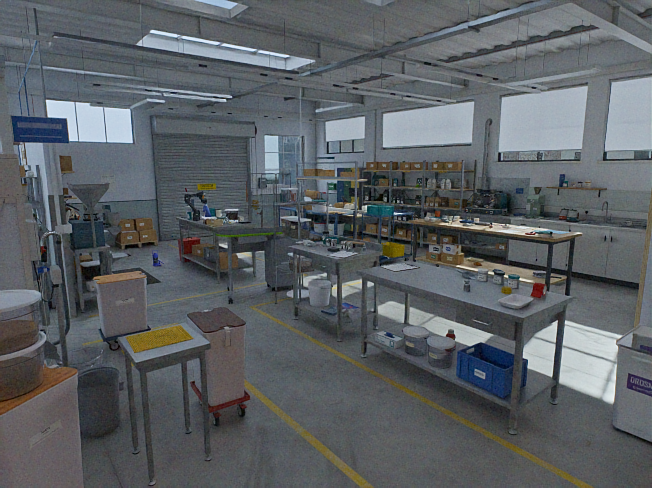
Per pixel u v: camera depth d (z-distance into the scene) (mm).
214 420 2996
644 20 5530
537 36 6525
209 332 2849
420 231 9605
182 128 10172
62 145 9066
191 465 2610
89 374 3037
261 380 3649
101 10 4716
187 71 8408
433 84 9462
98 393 2831
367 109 11107
